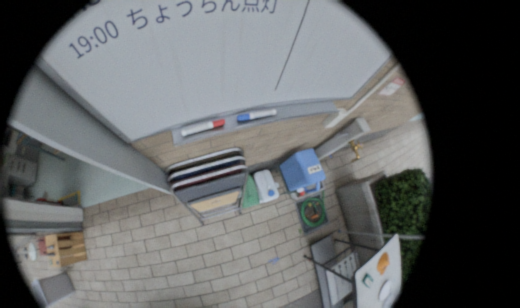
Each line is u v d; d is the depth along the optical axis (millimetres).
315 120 561
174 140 361
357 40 153
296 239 1264
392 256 506
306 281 1137
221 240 1294
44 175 1564
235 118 374
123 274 1204
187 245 1289
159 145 446
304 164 782
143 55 162
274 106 382
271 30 162
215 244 1286
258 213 1350
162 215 1371
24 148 1321
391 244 531
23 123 81
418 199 455
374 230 860
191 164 696
